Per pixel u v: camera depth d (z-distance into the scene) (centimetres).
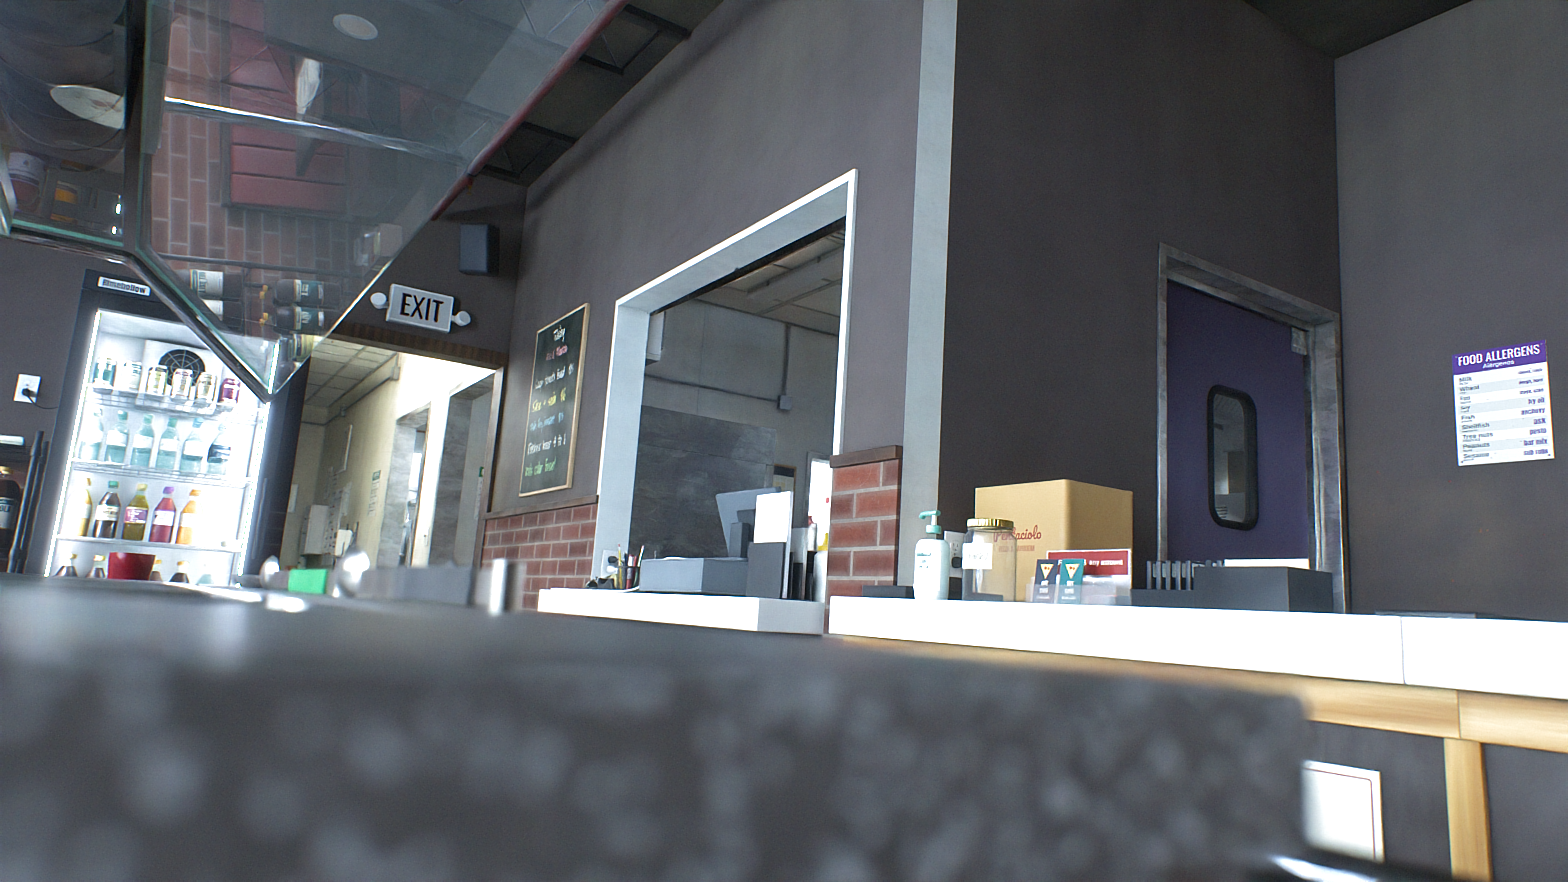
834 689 12.3
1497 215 335.4
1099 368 293.3
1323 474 363.3
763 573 265.5
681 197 383.4
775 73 334.5
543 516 454.4
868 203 277.0
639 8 386.5
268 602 46.2
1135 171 313.6
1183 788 15.7
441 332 525.0
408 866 9.3
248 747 8.7
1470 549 326.7
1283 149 363.9
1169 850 15.3
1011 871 13.5
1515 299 327.1
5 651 8.1
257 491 402.7
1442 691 125.0
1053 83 296.1
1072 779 14.3
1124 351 300.6
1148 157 318.2
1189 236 325.8
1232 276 335.4
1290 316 366.4
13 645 8.3
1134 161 313.9
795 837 11.7
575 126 485.0
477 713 9.8
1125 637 161.9
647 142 421.0
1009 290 275.8
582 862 10.3
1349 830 132.2
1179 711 15.8
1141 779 15.1
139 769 8.3
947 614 197.1
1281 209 358.7
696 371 734.4
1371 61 379.4
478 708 9.9
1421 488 341.6
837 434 270.3
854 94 291.5
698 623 276.6
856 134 287.4
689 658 13.1
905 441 248.7
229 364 160.7
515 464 504.5
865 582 250.3
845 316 275.7
